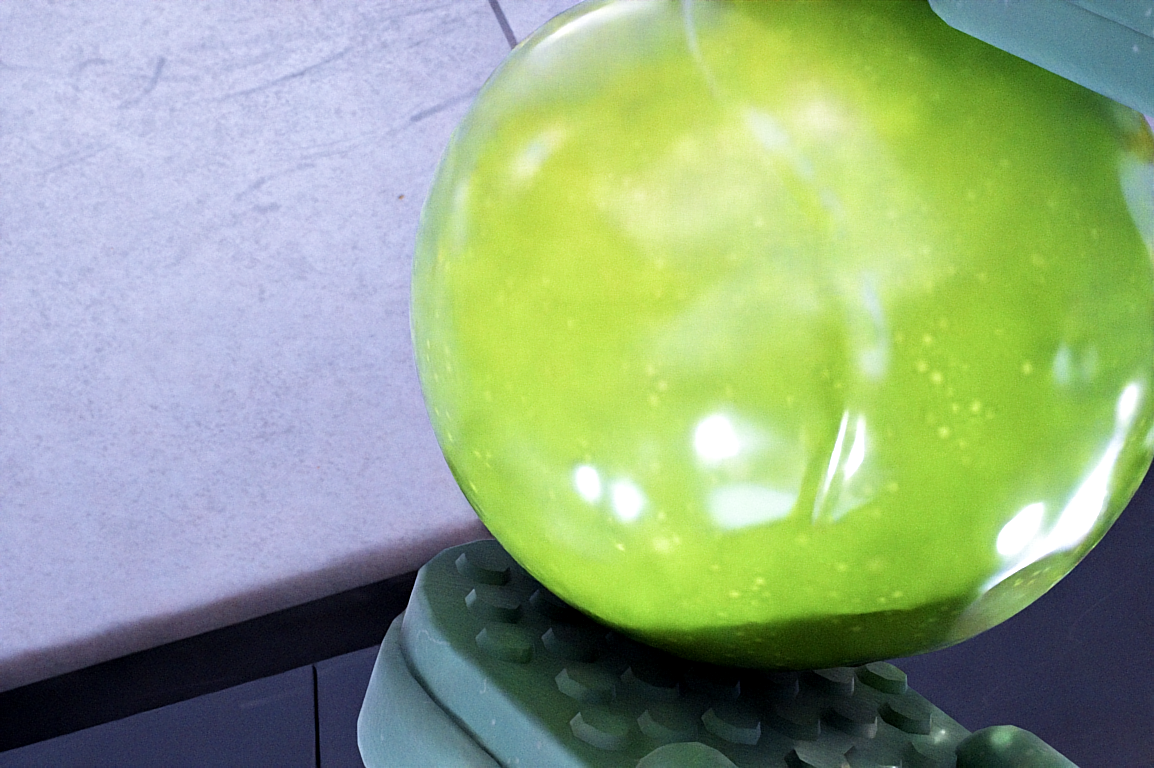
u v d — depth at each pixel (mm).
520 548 115
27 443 1610
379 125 1441
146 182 1455
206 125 1427
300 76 1408
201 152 1442
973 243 103
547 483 110
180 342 1556
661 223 105
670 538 108
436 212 115
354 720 1602
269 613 1767
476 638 119
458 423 113
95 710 1761
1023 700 1439
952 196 103
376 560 1735
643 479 107
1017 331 104
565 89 110
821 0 108
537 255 107
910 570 108
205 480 1655
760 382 104
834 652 114
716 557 108
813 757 116
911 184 103
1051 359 105
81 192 1455
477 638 119
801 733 119
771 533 107
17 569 1704
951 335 103
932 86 105
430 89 1425
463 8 1384
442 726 117
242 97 1415
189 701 1661
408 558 1737
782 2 108
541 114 110
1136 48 87
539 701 114
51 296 1515
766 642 113
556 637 120
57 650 1775
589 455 107
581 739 111
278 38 1386
